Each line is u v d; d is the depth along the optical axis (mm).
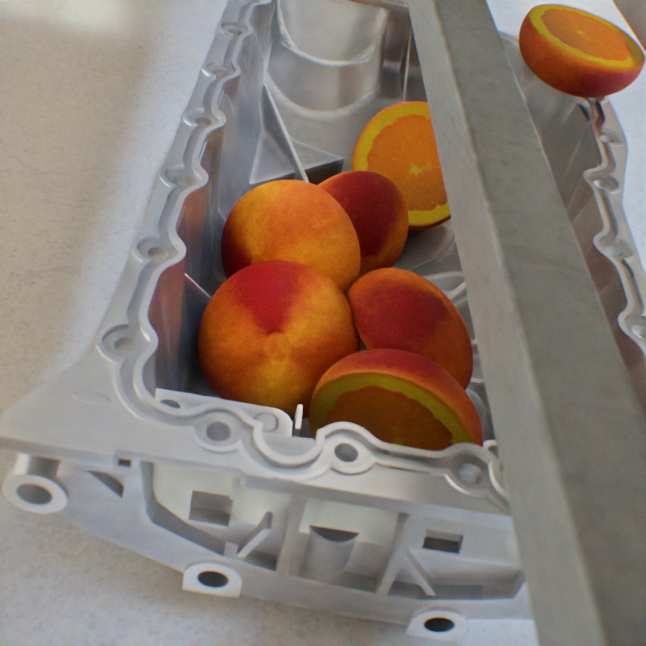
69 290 464
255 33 544
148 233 346
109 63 656
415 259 520
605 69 478
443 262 520
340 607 324
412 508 274
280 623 344
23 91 604
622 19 926
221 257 438
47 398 276
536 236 268
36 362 422
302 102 556
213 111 428
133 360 297
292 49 555
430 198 500
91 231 504
